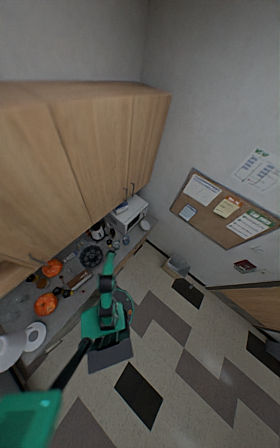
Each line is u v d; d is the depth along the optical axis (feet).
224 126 2.293
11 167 1.125
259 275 4.010
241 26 1.518
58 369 4.497
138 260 7.399
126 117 1.839
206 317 6.247
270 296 4.230
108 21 1.648
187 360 5.209
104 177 2.311
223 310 6.545
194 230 4.688
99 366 1.856
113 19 1.673
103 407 4.159
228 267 4.752
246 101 1.918
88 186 2.120
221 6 1.509
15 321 3.009
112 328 2.220
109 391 4.393
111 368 4.742
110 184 2.602
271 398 4.870
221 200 3.242
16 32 1.172
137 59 2.303
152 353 5.180
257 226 3.043
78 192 2.018
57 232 2.182
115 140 1.958
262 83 1.709
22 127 1.019
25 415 0.761
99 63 1.886
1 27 1.094
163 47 2.096
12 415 0.754
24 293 3.359
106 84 1.886
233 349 5.646
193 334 5.767
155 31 2.023
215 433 4.173
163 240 6.694
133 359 4.987
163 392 4.578
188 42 1.886
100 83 1.866
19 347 2.163
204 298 6.752
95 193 2.388
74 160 1.610
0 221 1.322
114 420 4.035
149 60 2.333
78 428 3.829
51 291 3.495
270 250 3.242
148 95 1.900
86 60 1.741
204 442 4.030
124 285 6.531
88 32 1.570
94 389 4.364
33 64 1.389
